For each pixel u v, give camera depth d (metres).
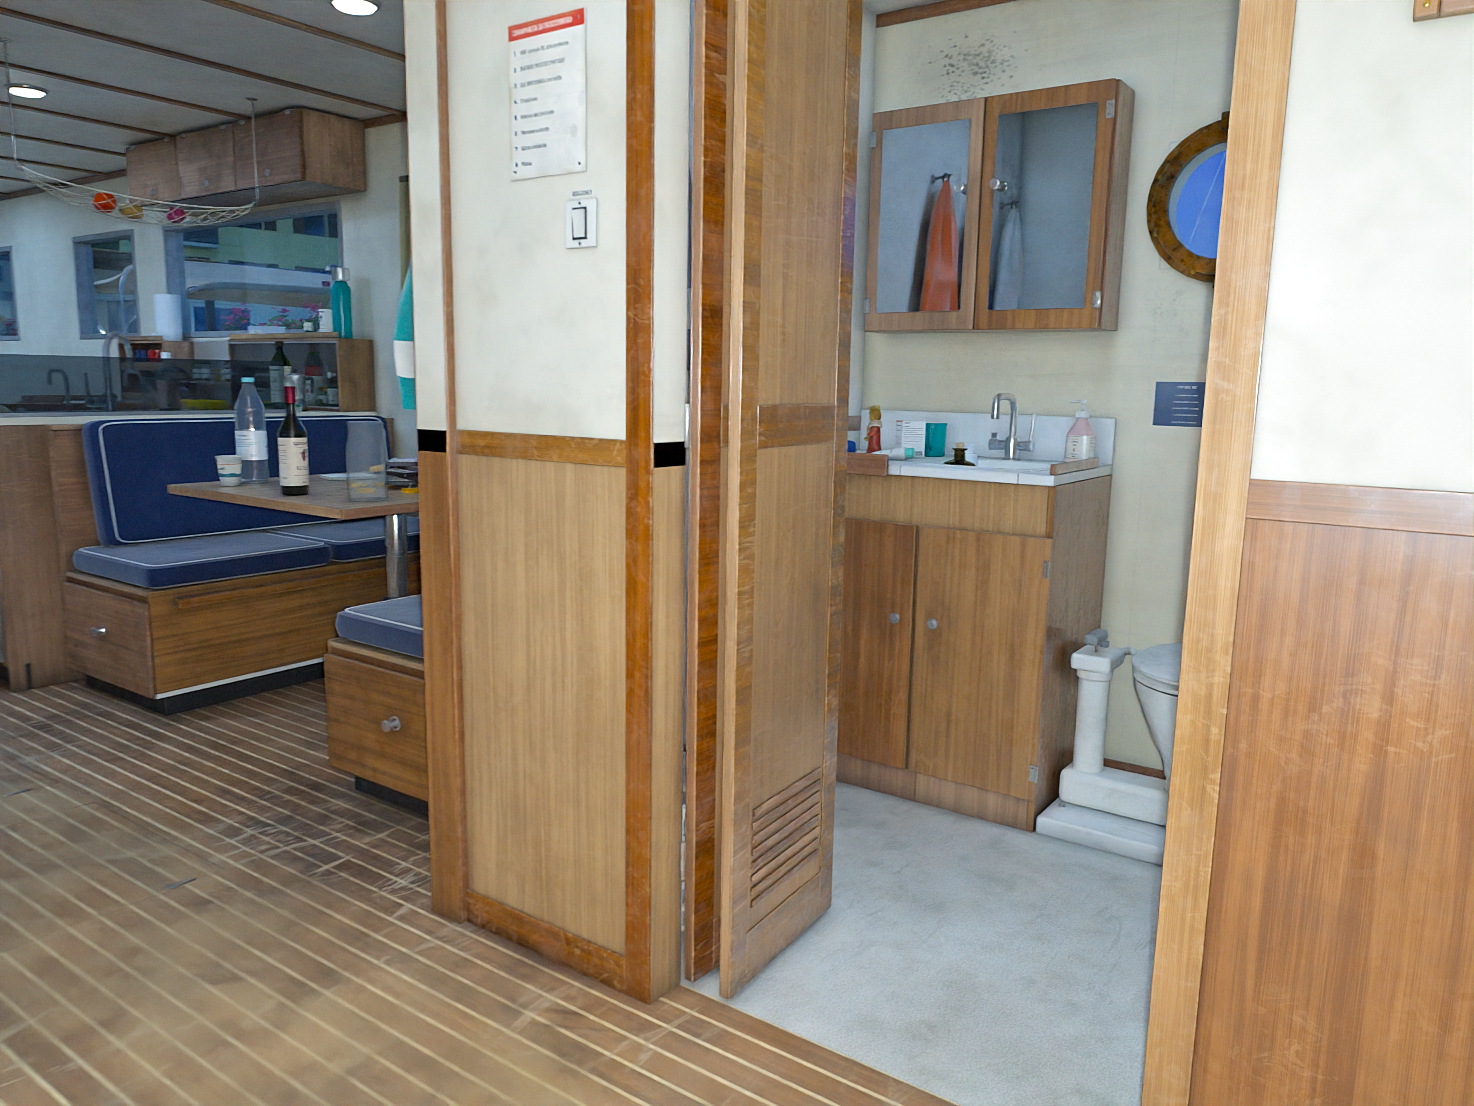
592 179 1.657
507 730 1.936
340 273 4.362
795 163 1.715
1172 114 2.559
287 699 3.454
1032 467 2.755
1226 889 1.232
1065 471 2.436
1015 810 2.547
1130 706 2.794
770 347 1.706
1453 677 1.077
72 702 3.382
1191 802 1.238
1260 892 1.211
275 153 4.192
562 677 1.835
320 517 4.058
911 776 2.702
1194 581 1.206
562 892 1.904
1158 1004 1.291
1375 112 1.056
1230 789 1.216
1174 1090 1.292
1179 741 1.238
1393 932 1.137
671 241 1.633
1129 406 2.701
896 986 1.875
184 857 2.320
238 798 2.646
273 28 3.178
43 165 5.332
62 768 2.823
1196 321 2.585
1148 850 2.372
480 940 2.002
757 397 1.681
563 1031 1.728
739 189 1.592
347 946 1.972
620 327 1.661
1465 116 1.015
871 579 2.680
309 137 4.120
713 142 1.641
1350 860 1.152
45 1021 1.729
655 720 1.732
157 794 2.662
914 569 2.612
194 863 2.293
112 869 2.259
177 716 3.264
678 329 1.670
